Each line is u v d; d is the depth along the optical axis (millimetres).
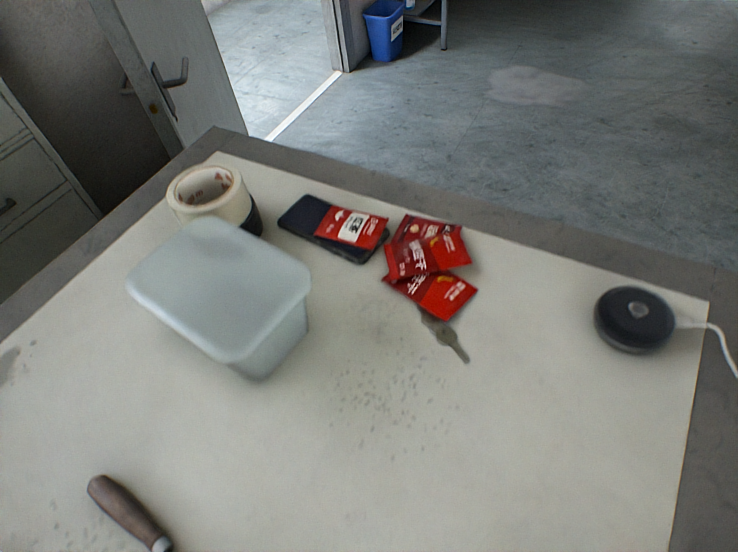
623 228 2064
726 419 469
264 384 544
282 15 3789
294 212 705
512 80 2875
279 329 589
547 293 582
